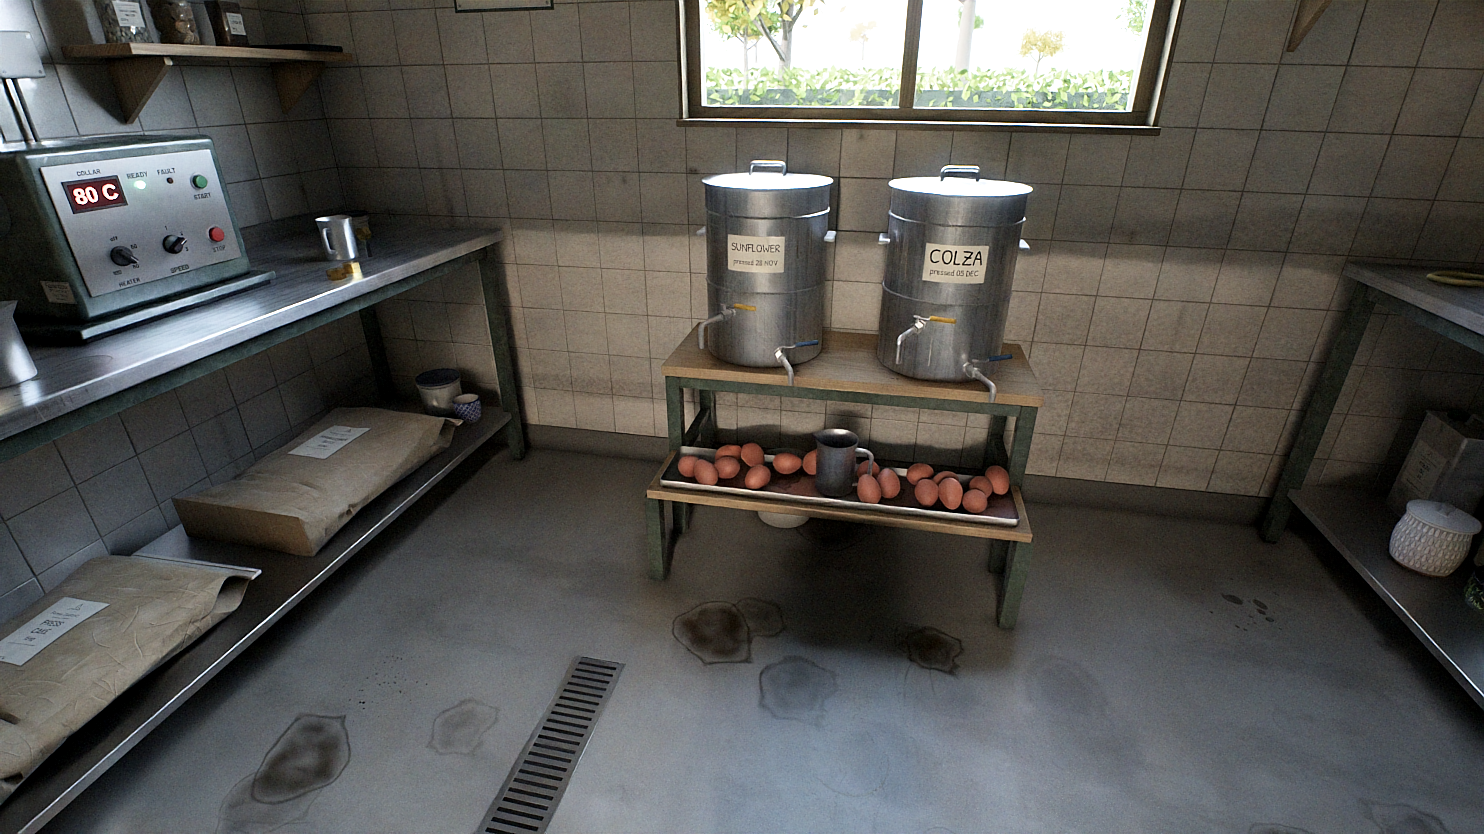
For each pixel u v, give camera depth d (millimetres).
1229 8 1592
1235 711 1479
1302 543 2033
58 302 1196
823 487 1724
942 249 1600
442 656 1630
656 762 1375
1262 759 1369
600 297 2262
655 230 2125
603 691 1536
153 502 1754
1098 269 1905
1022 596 1828
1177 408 2024
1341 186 1696
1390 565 1624
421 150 2170
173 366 1175
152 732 1420
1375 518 1807
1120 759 1376
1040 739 1422
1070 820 1260
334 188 2255
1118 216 1837
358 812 1270
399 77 2082
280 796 1296
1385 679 1552
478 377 2503
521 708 1494
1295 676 1566
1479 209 1651
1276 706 1489
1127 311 1937
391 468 1911
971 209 1547
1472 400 1843
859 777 1345
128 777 1323
